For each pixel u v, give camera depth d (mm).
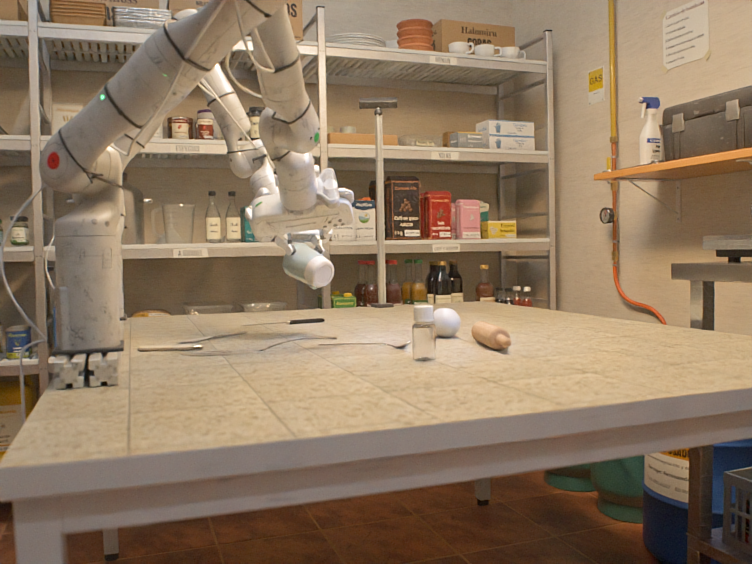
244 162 1638
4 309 2697
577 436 828
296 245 1537
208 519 2376
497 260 3411
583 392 899
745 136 1822
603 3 2749
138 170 2847
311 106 1168
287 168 1241
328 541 2180
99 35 2368
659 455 1920
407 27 2821
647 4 2516
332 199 1308
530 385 954
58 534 644
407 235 2798
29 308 2727
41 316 2335
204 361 1222
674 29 2393
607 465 2284
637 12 2568
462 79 3232
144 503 669
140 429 751
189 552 2108
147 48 964
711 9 2237
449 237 2858
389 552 2089
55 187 1049
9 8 2303
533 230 3294
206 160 2917
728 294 2220
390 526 2289
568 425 811
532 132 3000
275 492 711
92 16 2404
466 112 3331
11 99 2680
